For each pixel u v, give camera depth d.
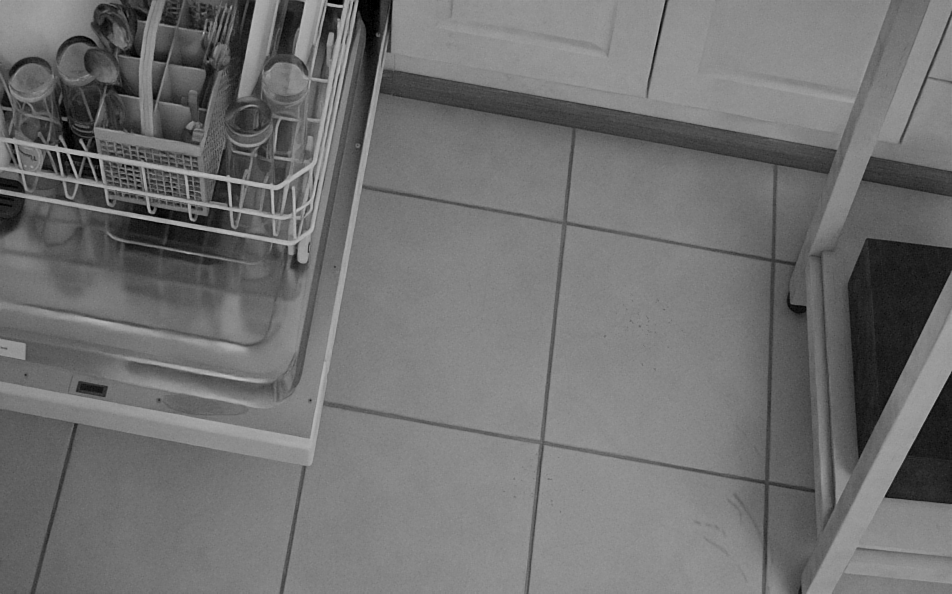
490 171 2.519
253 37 2.025
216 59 1.975
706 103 2.396
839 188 2.204
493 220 2.475
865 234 2.520
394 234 2.448
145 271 2.094
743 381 2.374
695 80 2.363
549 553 2.216
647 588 2.202
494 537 2.221
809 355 2.273
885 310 2.149
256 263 2.112
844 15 2.222
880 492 1.945
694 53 2.321
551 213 2.490
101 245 2.107
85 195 2.143
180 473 2.229
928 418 2.073
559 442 2.300
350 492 2.236
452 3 2.313
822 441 2.177
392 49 2.403
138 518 2.191
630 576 2.209
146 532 2.182
